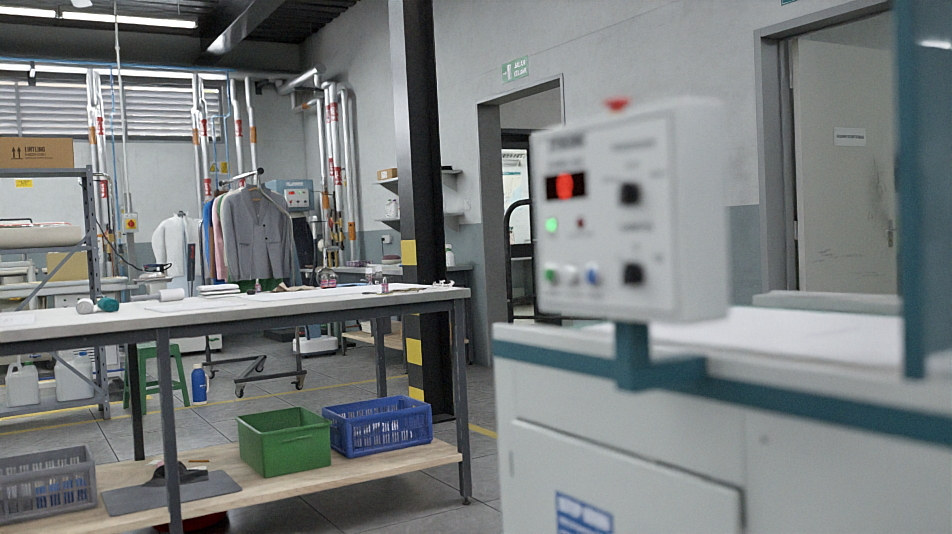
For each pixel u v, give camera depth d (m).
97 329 2.632
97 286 5.386
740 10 4.280
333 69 9.364
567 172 1.187
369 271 3.823
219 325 2.857
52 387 6.835
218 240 6.199
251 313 2.882
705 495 1.216
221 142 9.911
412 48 4.885
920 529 0.946
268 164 10.155
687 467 1.270
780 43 4.232
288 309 2.949
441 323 5.005
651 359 1.160
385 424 3.636
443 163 7.227
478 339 6.903
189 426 5.102
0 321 2.793
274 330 9.466
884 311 1.835
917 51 0.922
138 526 2.726
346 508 3.406
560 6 5.611
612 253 1.113
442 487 3.624
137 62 9.063
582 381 1.489
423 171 4.937
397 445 3.453
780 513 1.120
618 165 1.090
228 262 5.978
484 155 6.690
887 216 4.691
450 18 6.942
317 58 9.792
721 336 1.568
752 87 4.248
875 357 1.245
